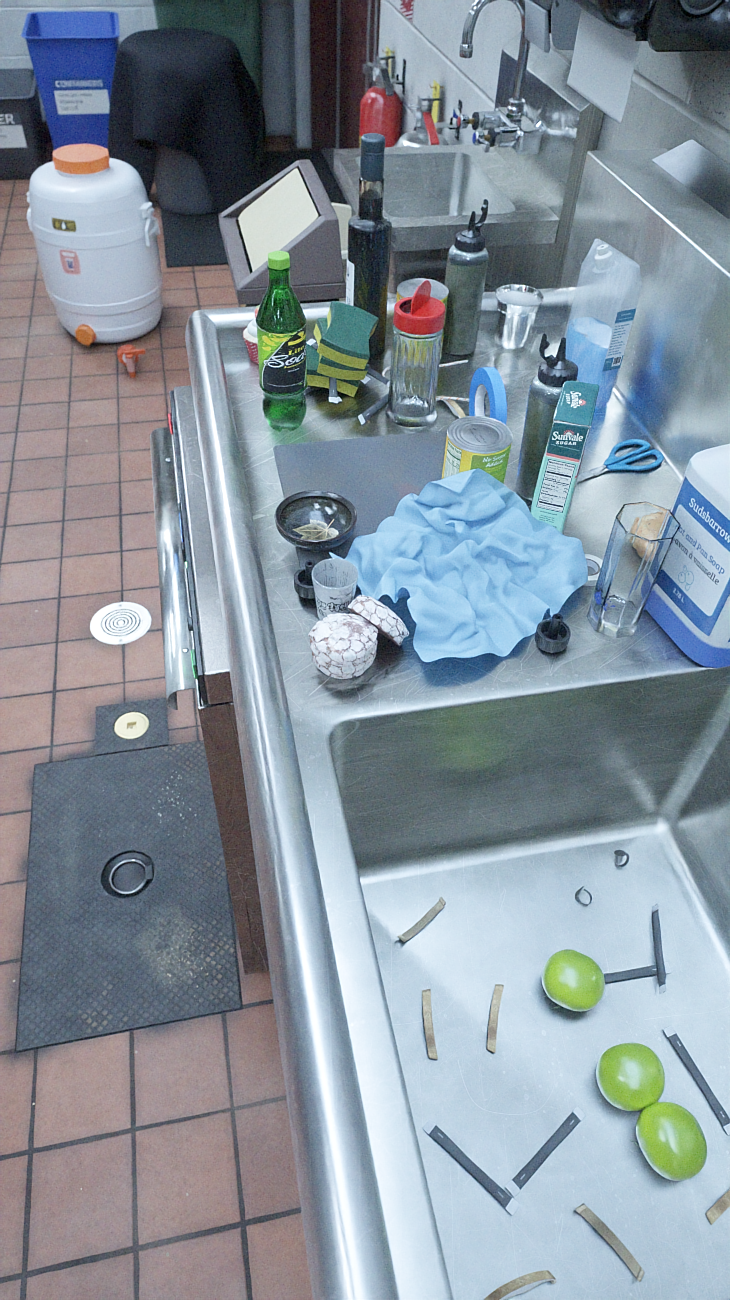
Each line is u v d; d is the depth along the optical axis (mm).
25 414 2771
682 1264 786
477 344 1342
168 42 3557
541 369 957
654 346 1138
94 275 2875
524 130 1562
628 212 1159
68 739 1886
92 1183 1311
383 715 827
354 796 922
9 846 1701
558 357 948
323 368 1171
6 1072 1416
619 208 1181
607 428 1187
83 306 2956
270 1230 1277
